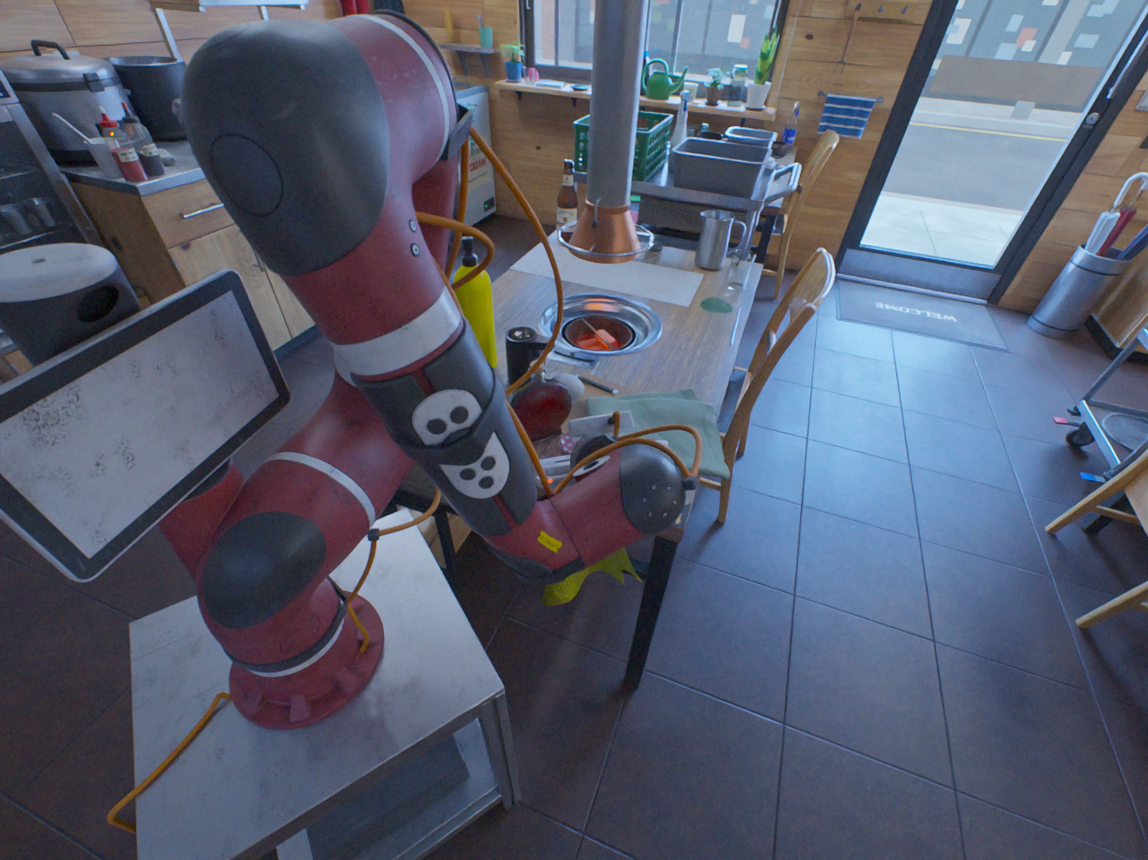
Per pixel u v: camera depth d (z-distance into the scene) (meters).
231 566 0.492
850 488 1.958
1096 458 2.152
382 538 0.932
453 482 0.409
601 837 1.127
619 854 1.107
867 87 2.761
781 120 2.986
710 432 1.047
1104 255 2.749
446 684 0.746
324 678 0.709
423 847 0.993
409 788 0.970
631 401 1.099
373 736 0.691
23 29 1.797
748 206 1.722
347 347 0.331
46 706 1.273
